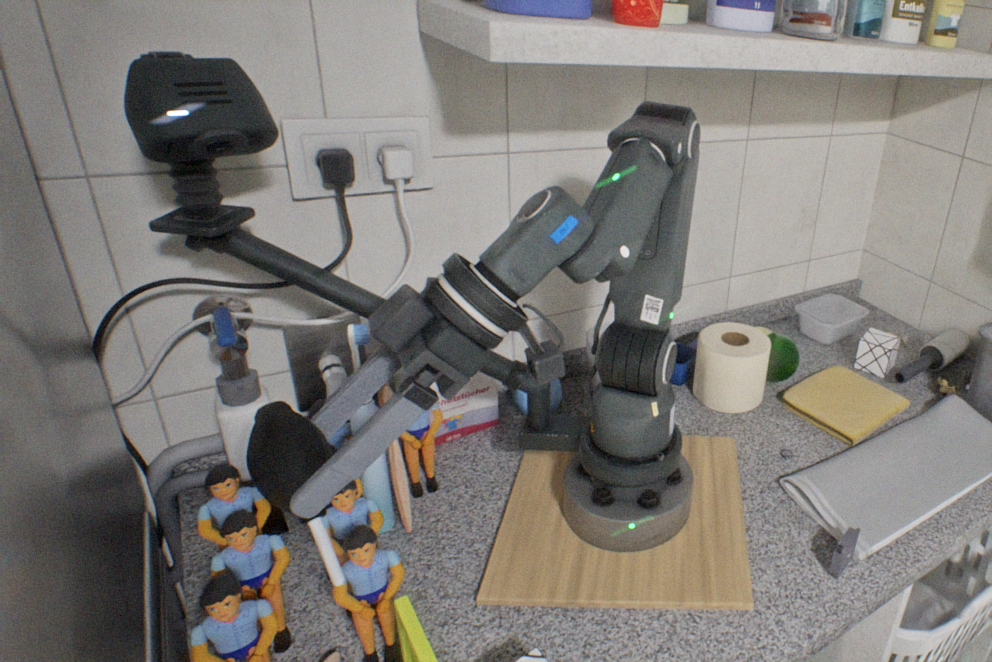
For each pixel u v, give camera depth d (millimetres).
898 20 1017
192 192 568
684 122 619
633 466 690
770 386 1067
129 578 556
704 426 950
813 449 932
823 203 1275
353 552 517
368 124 719
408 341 434
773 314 1269
